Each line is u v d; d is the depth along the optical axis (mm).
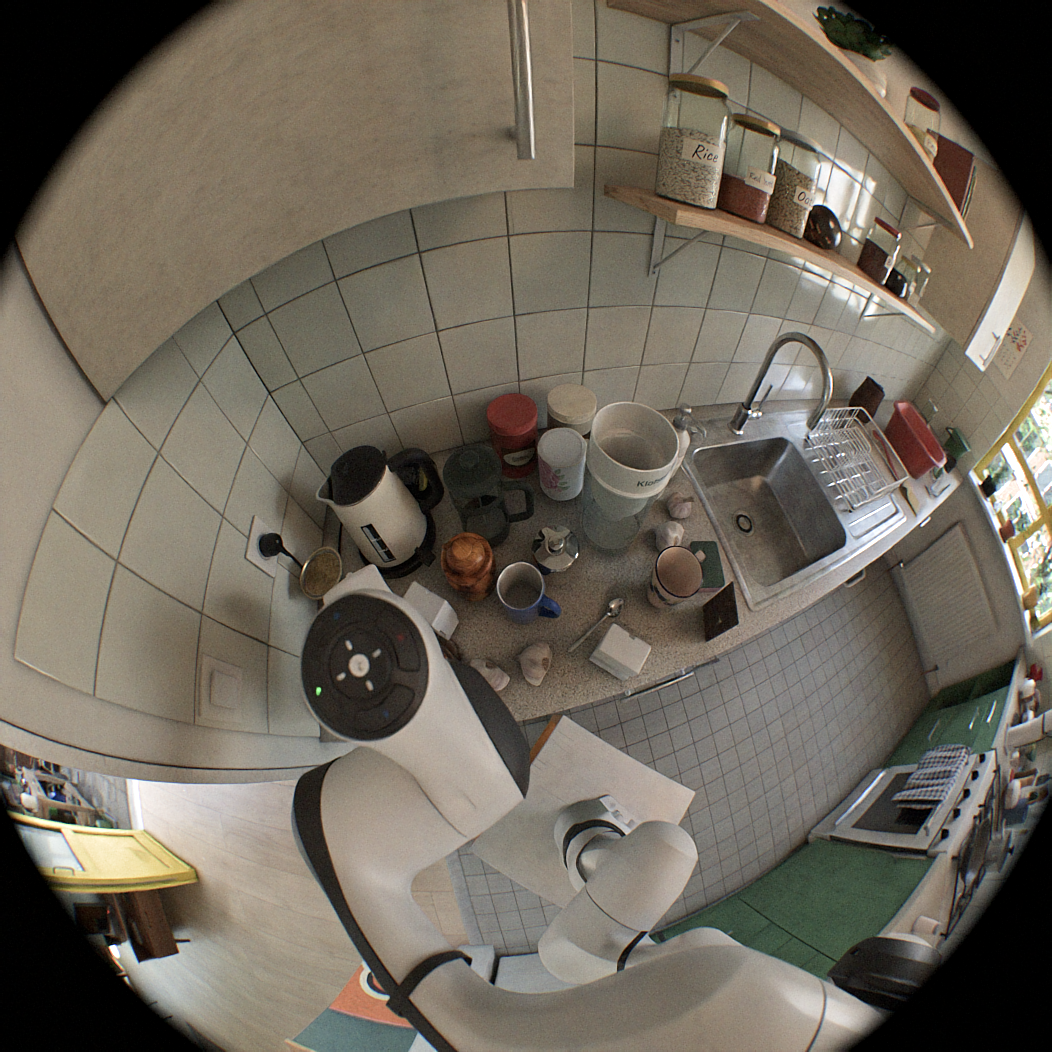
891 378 815
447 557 534
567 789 580
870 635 1232
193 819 826
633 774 584
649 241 450
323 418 615
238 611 369
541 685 533
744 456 834
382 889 110
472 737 162
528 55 65
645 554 640
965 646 626
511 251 444
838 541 648
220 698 270
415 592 517
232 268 139
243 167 82
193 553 294
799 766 1000
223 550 359
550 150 144
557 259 469
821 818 819
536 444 697
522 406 645
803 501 775
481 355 607
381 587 285
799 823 847
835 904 293
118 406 159
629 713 1261
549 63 84
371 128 103
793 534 821
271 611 453
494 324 557
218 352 350
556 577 590
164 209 64
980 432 502
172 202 65
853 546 602
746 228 258
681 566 548
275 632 450
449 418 720
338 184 129
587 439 693
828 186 267
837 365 749
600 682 529
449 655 514
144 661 174
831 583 567
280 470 547
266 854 852
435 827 140
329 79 59
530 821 548
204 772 206
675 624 568
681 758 1137
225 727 271
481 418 743
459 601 613
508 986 494
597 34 128
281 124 72
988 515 492
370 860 118
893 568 1363
